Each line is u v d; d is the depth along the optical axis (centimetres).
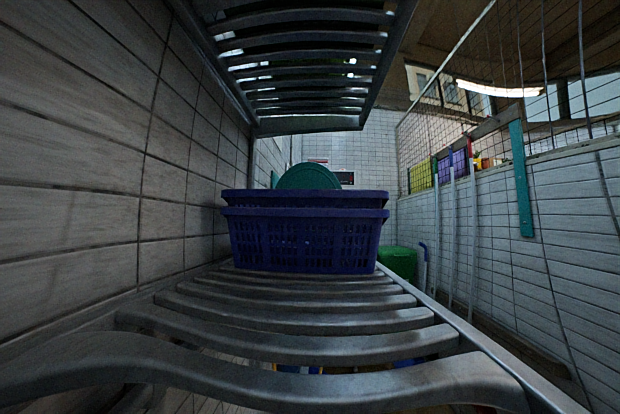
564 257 49.7
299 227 33.3
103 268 14.5
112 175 15.2
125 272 16.5
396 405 8.0
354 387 8.9
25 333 11.7
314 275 33.6
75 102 13.0
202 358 10.0
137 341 10.0
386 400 8.0
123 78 15.8
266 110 54.5
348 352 12.4
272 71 38.1
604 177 45.1
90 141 13.6
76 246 13.0
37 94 11.8
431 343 12.1
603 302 45.8
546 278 52.8
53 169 12.1
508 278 63.4
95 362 8.8
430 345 12.0
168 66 21.8
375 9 24.0
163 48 20.3
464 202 97.3
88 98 13.5
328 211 31.7
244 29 28.4
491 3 72.1
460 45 91.5
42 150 11.8
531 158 58.1
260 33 29.0
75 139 12.9
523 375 8.2
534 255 55.2
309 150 224.0
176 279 23.3
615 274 44.4
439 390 7.9
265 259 34.0
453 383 8.0
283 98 50.6
